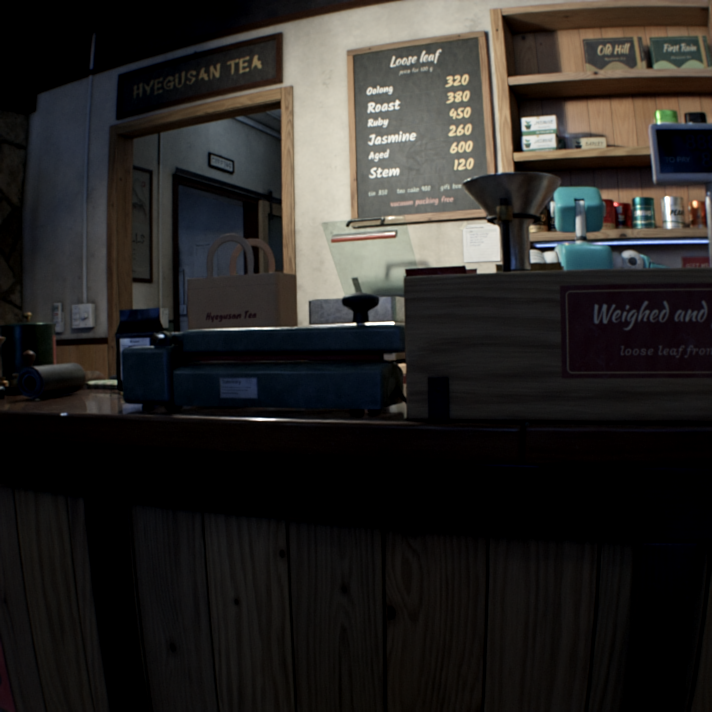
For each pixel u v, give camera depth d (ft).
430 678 2.912
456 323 2.724
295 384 3.223
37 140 12.597
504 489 2.679
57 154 12.389
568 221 7.052
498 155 9.369
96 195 12.033
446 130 9.580
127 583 3.458
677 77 7.729
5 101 11.837
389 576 2.960
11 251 12.591
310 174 10.439
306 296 10.565
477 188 3.346
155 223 14.751
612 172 8.763
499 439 2.618
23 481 3.664
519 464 2.655
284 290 4.965
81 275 12.236
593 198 6.945
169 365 3.484
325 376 3.165
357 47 10.042
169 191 15.156
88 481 3.469
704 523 2.391
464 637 2.846
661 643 2.467
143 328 4.771
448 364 2.745
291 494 3.026
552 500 2.610
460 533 2.834
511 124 8.578
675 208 7.885
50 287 12.554
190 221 23.410
